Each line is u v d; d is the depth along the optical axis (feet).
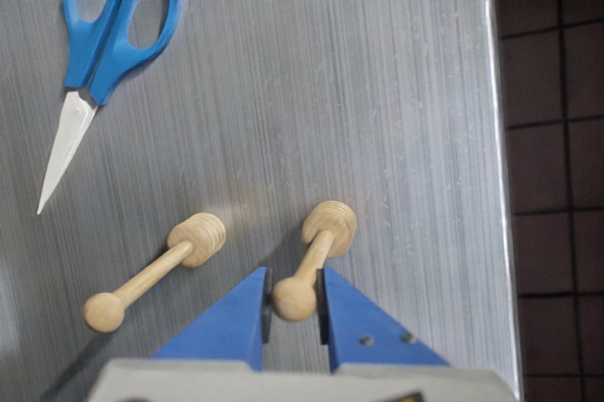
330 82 0.799
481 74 0.740
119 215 0.941
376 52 0.773
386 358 0.382
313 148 0.823
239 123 0.849
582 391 3.542
